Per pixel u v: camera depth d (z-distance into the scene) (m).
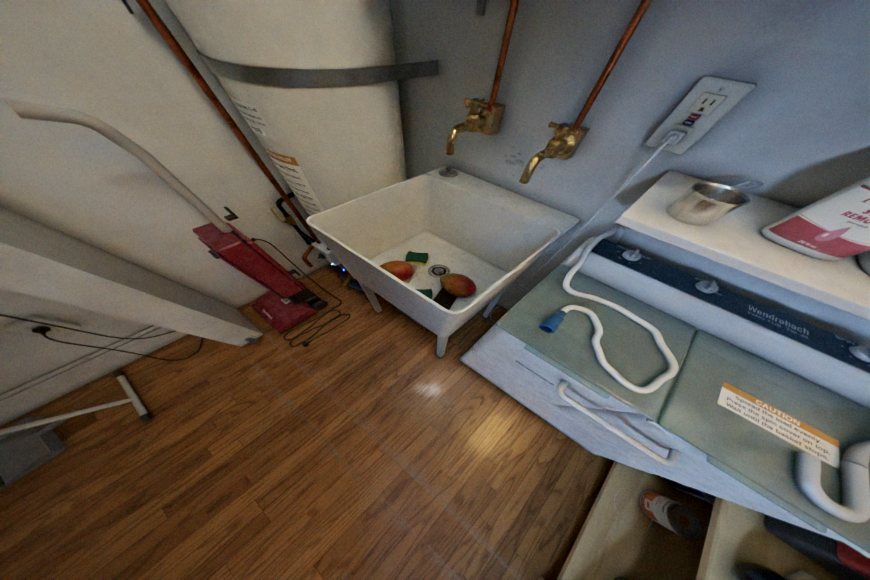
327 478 0.920
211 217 0.753
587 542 0.791
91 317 0.907
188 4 0.410
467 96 0.645
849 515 0.353
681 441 0.440
